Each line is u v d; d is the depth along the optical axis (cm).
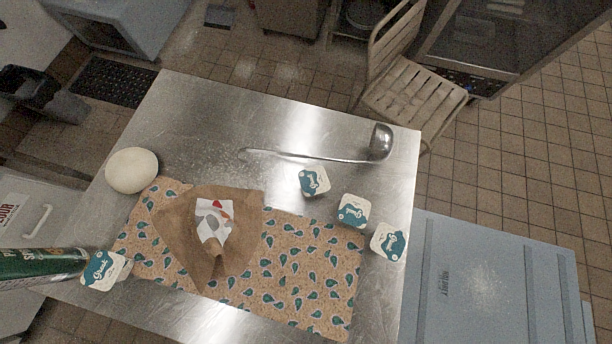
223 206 49.2
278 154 53.1
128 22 137.8
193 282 44.8
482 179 143.6
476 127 156.3
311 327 42.5
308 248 47.2
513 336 67.5
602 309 120.1
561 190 141.8
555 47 106.9
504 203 138.6
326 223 48.9
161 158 54.1
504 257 74.8
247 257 46.1
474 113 160.0
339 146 55.7
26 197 92.4
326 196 51.4
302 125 57.5
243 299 43.9
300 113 58.7
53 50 153.3
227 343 41.9
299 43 180.2
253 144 55.6
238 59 174.1
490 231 77.6
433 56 127.4
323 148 55.4
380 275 46.1
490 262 74.2
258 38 181.5
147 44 154.2
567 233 133.0
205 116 58.1
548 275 73.1
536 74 172.2
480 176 144.3
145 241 47.3
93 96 160.5
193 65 171.7
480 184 142.5
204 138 56.0
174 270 45.5
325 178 47.4
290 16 159.5
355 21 161.5
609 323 118.1
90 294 44.4
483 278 72.6
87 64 170.1
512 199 139.5
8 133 141.8
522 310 69.7
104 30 144.5
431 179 143.3
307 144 55.8
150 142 55.5
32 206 95.2
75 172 119.4
